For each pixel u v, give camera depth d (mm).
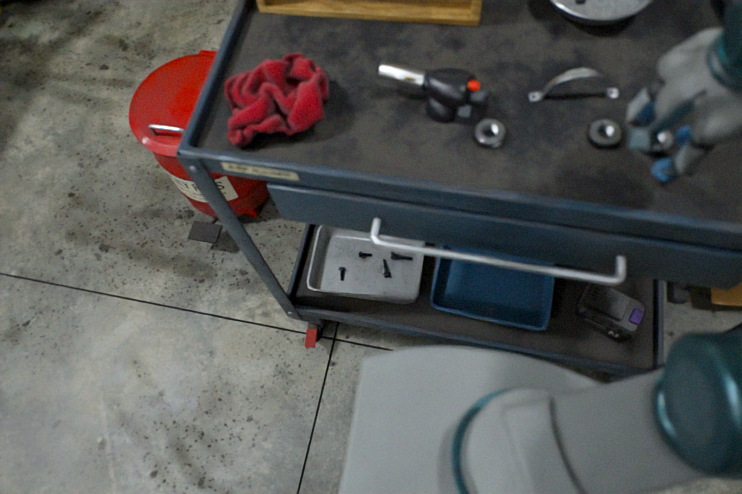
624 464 505
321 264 1365
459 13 785
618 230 655
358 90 760
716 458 411
